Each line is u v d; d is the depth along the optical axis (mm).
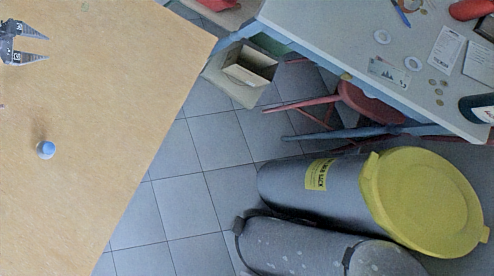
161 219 1620
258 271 1483
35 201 971
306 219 1462
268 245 1390
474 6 1076
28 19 1154
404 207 1060
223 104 1797
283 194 1492
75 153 1014
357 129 1345
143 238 1592
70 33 1138
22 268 918
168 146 1727
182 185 1668
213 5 1438
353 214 1187
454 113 1030
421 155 1118
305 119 1774
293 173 1457
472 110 1002
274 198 1554
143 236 1595
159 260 1564
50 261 924
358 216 1171
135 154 1014
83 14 1161
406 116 1324
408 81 1060
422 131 1137
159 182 1672
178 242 1588
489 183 1146
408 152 1121
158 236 1595
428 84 1058
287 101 1805
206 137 1742
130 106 1060
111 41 1130
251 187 1666
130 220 1617
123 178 992
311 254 1197
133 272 1548
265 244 1407
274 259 1349
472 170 1210
